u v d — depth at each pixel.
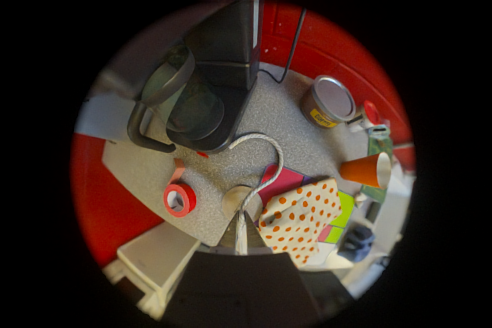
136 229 0.607
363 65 0.090
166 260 0.571
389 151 0.184
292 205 0.201
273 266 0.058
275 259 0.065
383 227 0.321
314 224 0.198
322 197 0.207
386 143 0.186
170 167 0.243
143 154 0.252
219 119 0.192
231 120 0.194
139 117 0.079
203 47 0.095
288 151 0.221
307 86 0.216
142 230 0.683
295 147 0.220
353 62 0.101
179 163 0.222
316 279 0.848
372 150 0.195
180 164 0.224
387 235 0.269
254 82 0.194
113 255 0.335
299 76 0.217
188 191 0.215
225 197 0.223
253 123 0.227
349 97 0.140
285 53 0.173
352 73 0.126
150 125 0.251
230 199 0.217
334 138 0.211
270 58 0.205
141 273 0.350
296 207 0.202
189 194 0.213
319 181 0.202
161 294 0.329
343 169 0.196
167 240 0.781
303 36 0.109
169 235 0.857
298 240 0.203
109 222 0.352
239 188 0.220
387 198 0.362
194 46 0.093
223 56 0.111
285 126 0.222
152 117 0.251
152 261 0.489
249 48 0.092
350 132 0.206
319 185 0.199
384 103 0.120
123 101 0.137
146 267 0.414
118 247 0.397
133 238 0.566
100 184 0.296
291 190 0.207
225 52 0.102
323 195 0.206
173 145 0.160
